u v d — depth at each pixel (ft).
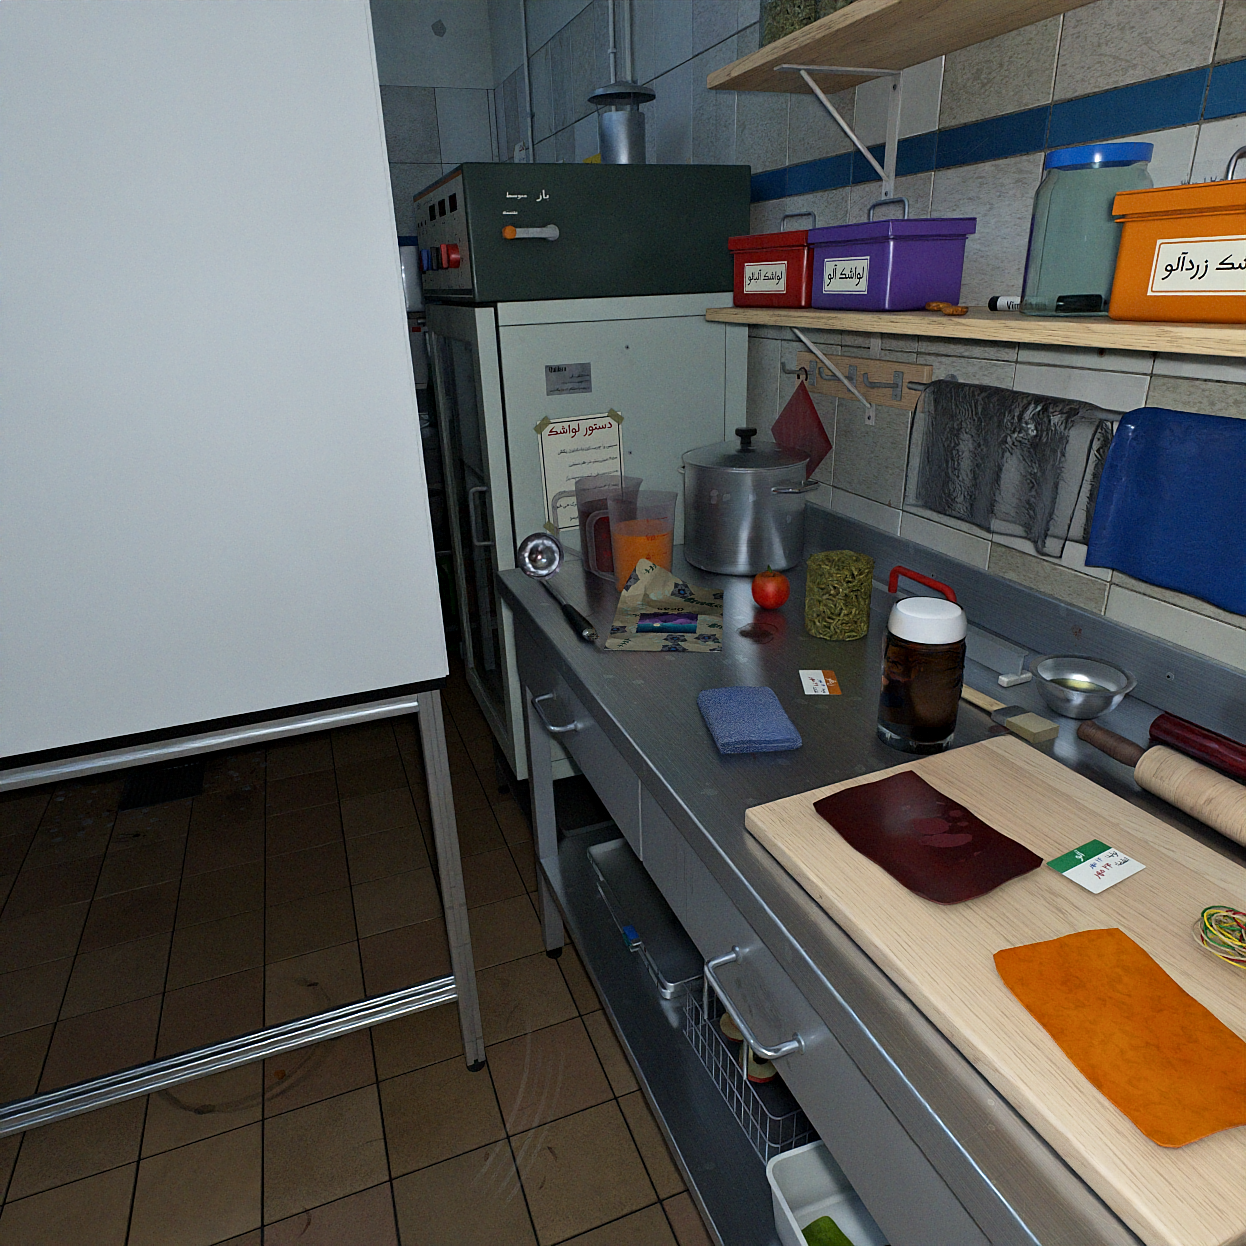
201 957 6.217
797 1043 2.342
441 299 5.833
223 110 3.122
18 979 6.077
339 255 3.415
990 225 3.737
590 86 7.673
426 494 3.884
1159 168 3.004
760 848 2.573
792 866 2.427
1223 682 3.025
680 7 5.944
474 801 7.967
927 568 4.396
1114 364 3.290
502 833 7.509
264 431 3.538
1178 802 2.627
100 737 3.726
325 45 3.163
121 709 3.717
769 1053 2.317
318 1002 5.789
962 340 3.999
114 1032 5.609
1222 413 2.937
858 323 3.516
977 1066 1.830
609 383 5.333
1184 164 2.922
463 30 10.208
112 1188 4.629
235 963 6.150
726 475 4.682
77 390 3.259
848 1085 2.138
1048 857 2.378
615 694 3.558
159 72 3.021
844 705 3.400
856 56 3.780
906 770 2.814
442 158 10.593
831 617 3.955
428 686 4.212
